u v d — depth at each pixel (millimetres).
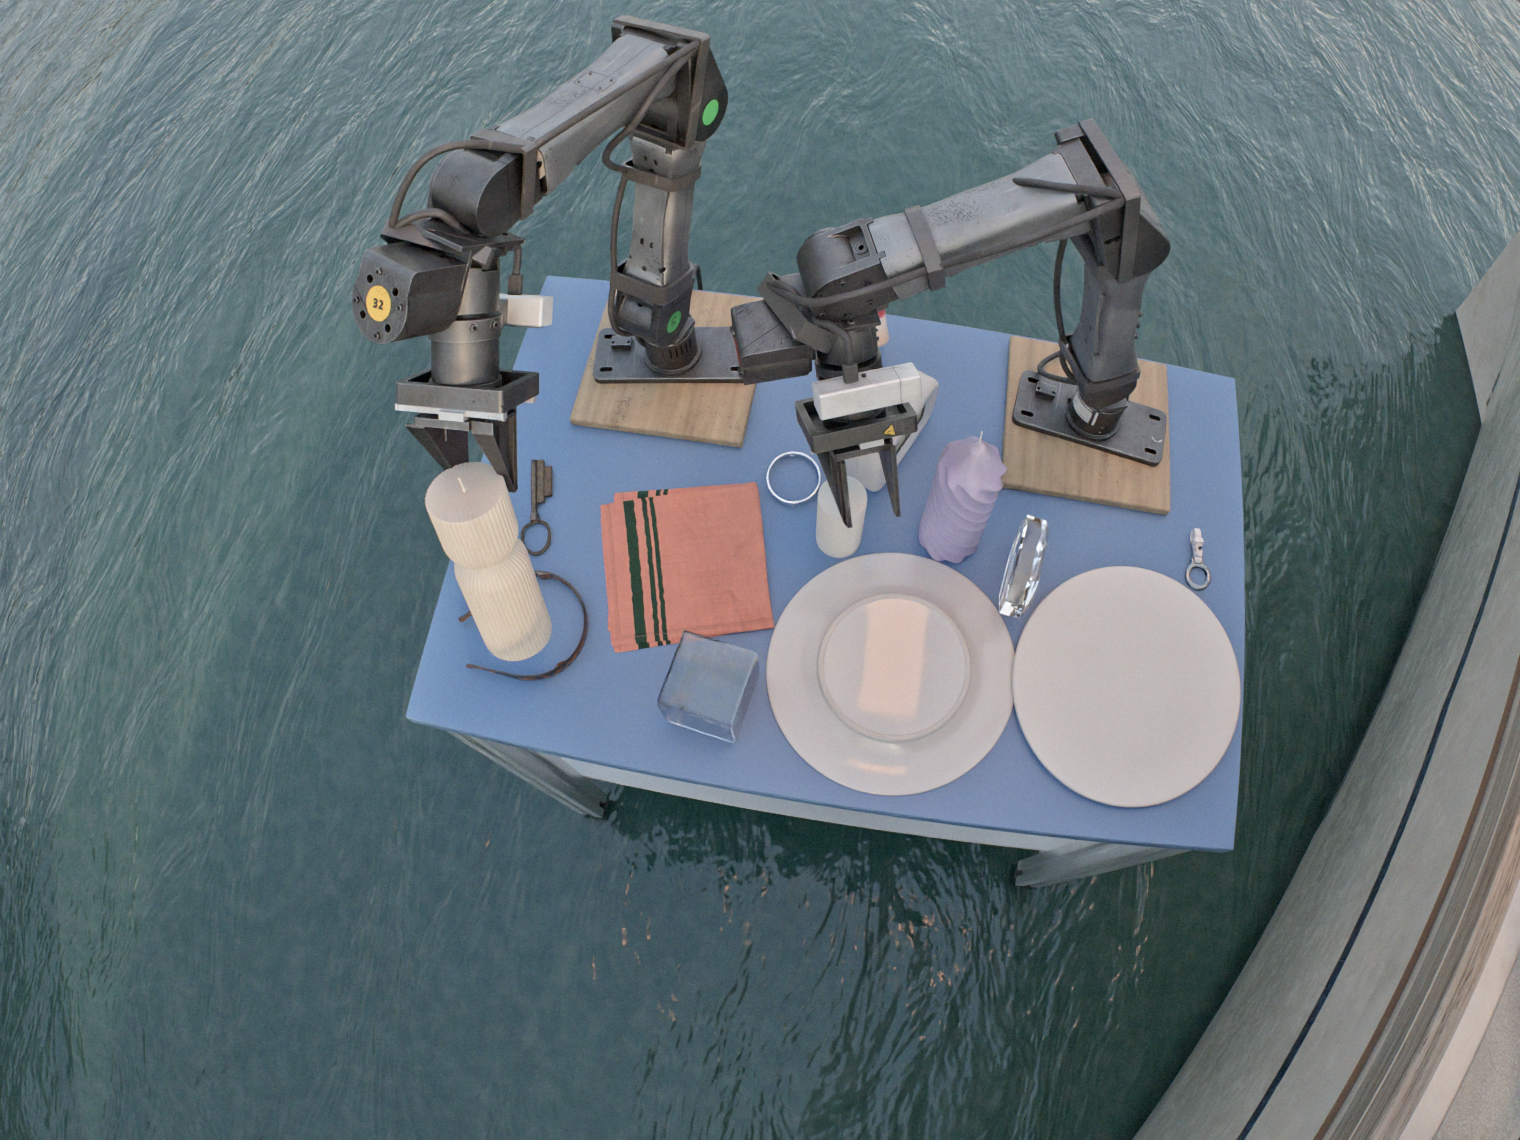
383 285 637
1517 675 633
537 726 997
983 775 959
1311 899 1082
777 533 1074
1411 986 541
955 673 982
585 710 1003
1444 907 564
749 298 1185
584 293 1218
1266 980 1051
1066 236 727
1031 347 1143
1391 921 659
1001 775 957
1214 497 1070
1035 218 704
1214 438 1101
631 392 1138
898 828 1559
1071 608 1012
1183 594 1011
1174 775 933
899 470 1099
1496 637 744
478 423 731
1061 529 1062
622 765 979
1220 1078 938
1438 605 1249
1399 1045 498
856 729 962
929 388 1038
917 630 1002
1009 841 1539
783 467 1106
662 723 995
